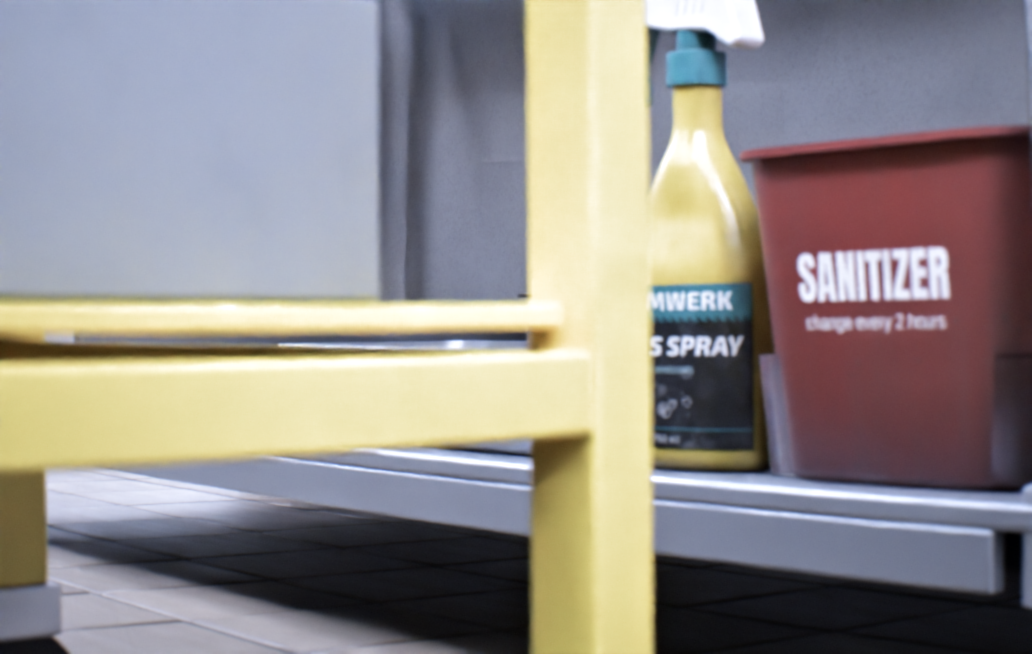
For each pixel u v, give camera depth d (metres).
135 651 1.225
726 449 1.019
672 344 1.044
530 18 0.661
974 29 1.609
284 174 0.621
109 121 0.573
